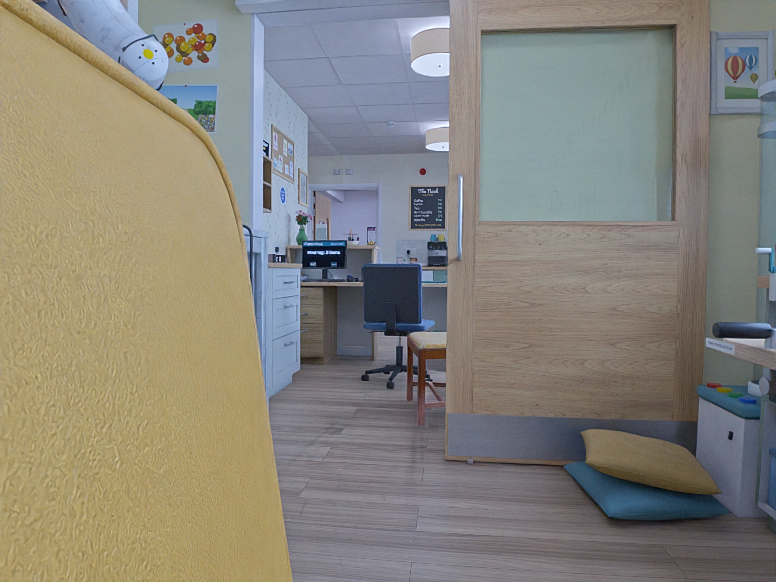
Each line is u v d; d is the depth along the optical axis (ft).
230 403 0.448
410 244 23.907
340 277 16.197
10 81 0.238
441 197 23.623
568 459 7.008
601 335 6.893
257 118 7.776
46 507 0.200
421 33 11.161
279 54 12.797
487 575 4.482
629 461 5.419
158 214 0.365
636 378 6.854
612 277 6.845
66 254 0.250
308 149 23.064
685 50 6.605
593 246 6.862
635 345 6.839
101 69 0.356
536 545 4.983
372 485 6.409
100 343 0.264
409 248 23.894
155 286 0.340
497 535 5.183
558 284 6.942
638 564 4.622
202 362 0.399
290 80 14.600
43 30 0.295
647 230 6.762
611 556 4.766
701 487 5.134
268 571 0.479
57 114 0.270
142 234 0.335
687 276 6.717
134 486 0.267
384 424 8.984
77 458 0.226
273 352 10.364
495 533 5.223
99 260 0.278
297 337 12.020
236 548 0.398
